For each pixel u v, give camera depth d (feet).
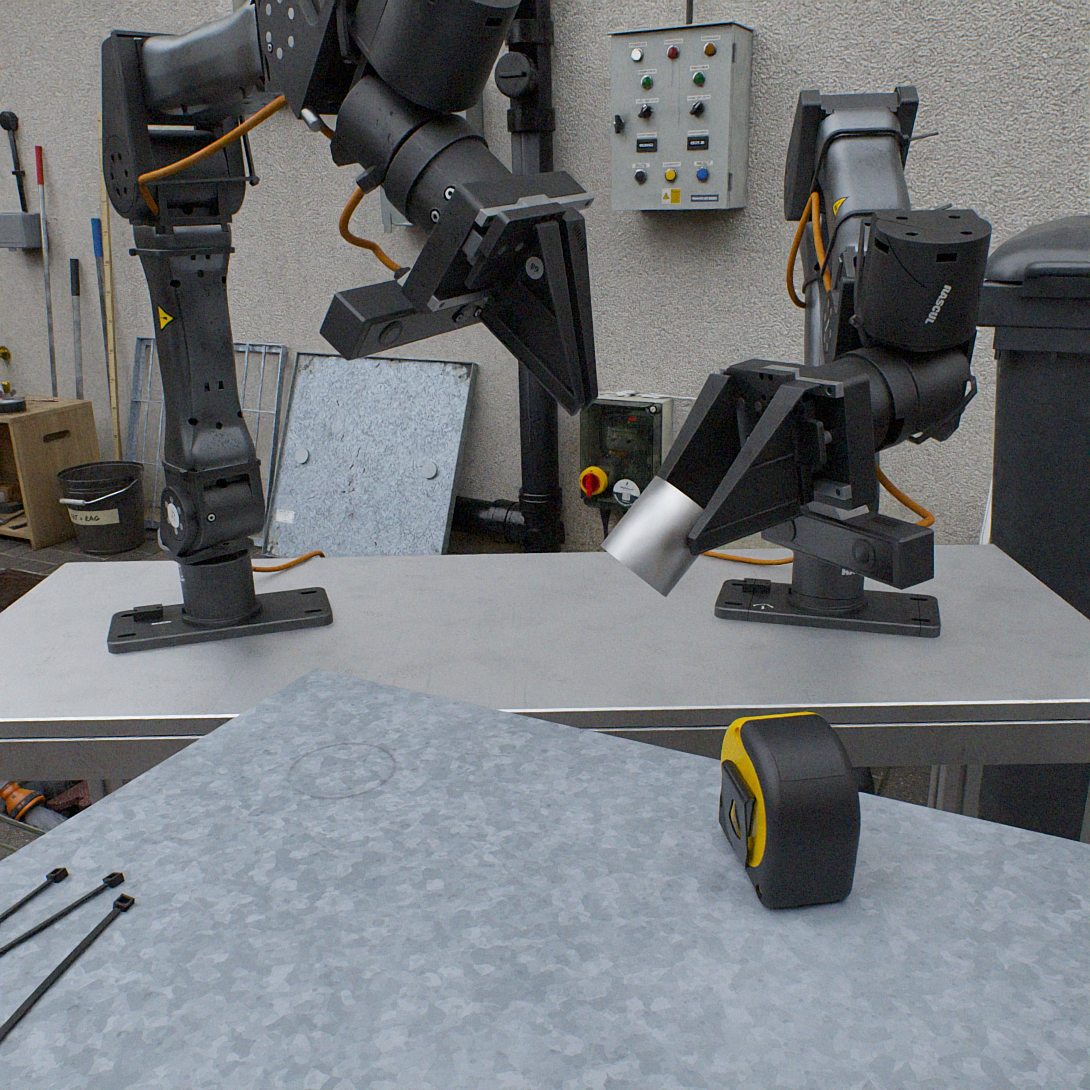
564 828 1.709
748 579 3.127
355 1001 1.353
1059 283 4.123
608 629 2.953
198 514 2.776
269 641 2.930
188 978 1.400
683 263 9.035
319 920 1.506
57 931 1.497
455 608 3.130
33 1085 1.236
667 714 2.507
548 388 1.893
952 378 1.982
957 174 7.860
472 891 1.560
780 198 8.509
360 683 2.234
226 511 2.813
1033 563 4.649
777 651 2.787
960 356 1.997
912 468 8.657
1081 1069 1.222
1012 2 7.388
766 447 1.826
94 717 2.525
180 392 2.710
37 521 11.488
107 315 11.966
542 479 9.891
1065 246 4.127
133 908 1.541
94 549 11.298
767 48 8.217
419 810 1.769
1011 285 4.223
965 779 3.733
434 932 1.475
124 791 1.848
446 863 1.627
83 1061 1.269
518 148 8.981
